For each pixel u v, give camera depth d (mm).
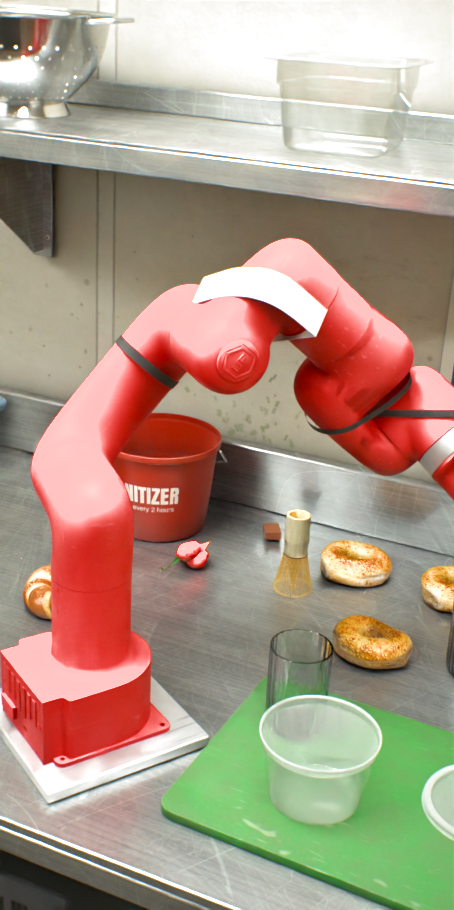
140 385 1131
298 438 1632
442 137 1373
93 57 1373
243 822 1034
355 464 1608
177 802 1055
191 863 998
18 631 1331
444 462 1117
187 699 1225
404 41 1369
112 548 1045
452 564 1548
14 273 1738
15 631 1331
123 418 1140
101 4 1517
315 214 1497
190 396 1684
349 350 1055
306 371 1099
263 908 954
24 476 1739
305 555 1431
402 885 973
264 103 1453
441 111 1380
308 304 1012
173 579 1467
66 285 1705
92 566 1047
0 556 1498
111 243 1646
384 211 1456
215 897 962
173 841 1022
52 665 1111
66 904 1624
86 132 1296
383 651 1278
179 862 998
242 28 1447
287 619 1390
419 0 1344
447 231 1431
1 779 1087
